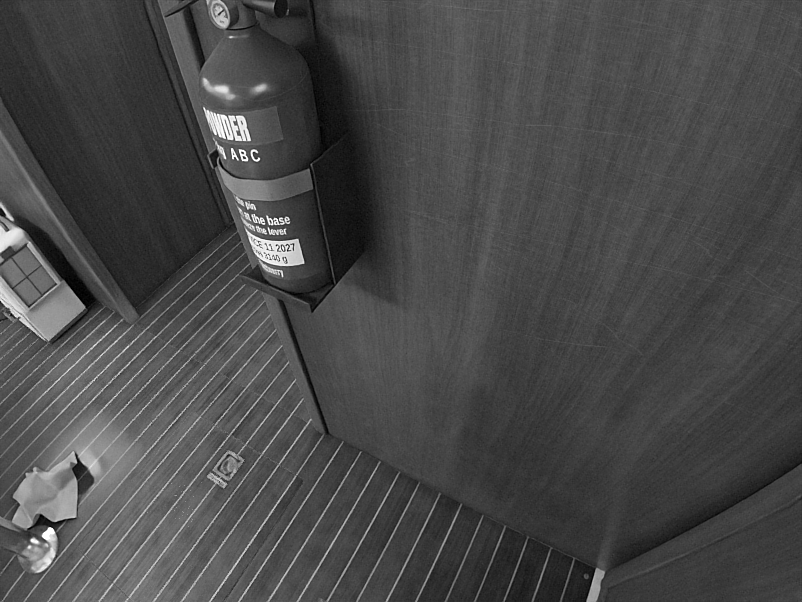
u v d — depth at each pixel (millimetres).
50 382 1457
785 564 395
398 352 774
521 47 341
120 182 1444
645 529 784
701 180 339
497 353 634
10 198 1417
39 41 1051
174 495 1201
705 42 274
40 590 1006
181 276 1789
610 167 372
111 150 1373
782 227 327
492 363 657
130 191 1491
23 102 1078
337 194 500
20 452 1278
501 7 327
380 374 870
